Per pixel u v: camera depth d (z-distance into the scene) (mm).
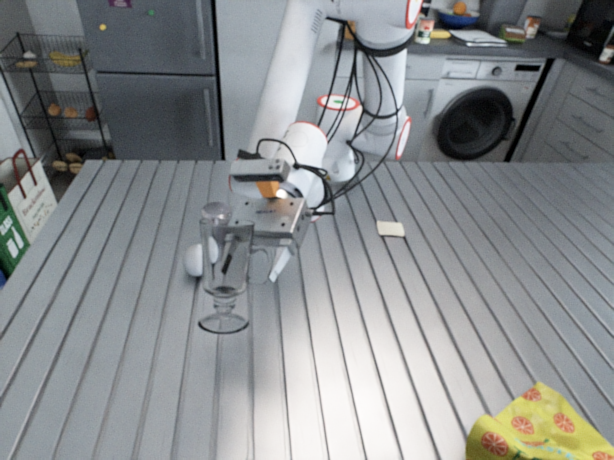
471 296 868
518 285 904
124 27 1872
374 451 601
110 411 626
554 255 996
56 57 2035
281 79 750
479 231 1058
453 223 1079
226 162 1269
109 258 895
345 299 840
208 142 2210
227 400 651
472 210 1135
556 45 2216
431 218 1092
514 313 836
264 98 767
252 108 2208
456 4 2342
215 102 2131
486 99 2301
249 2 1888
